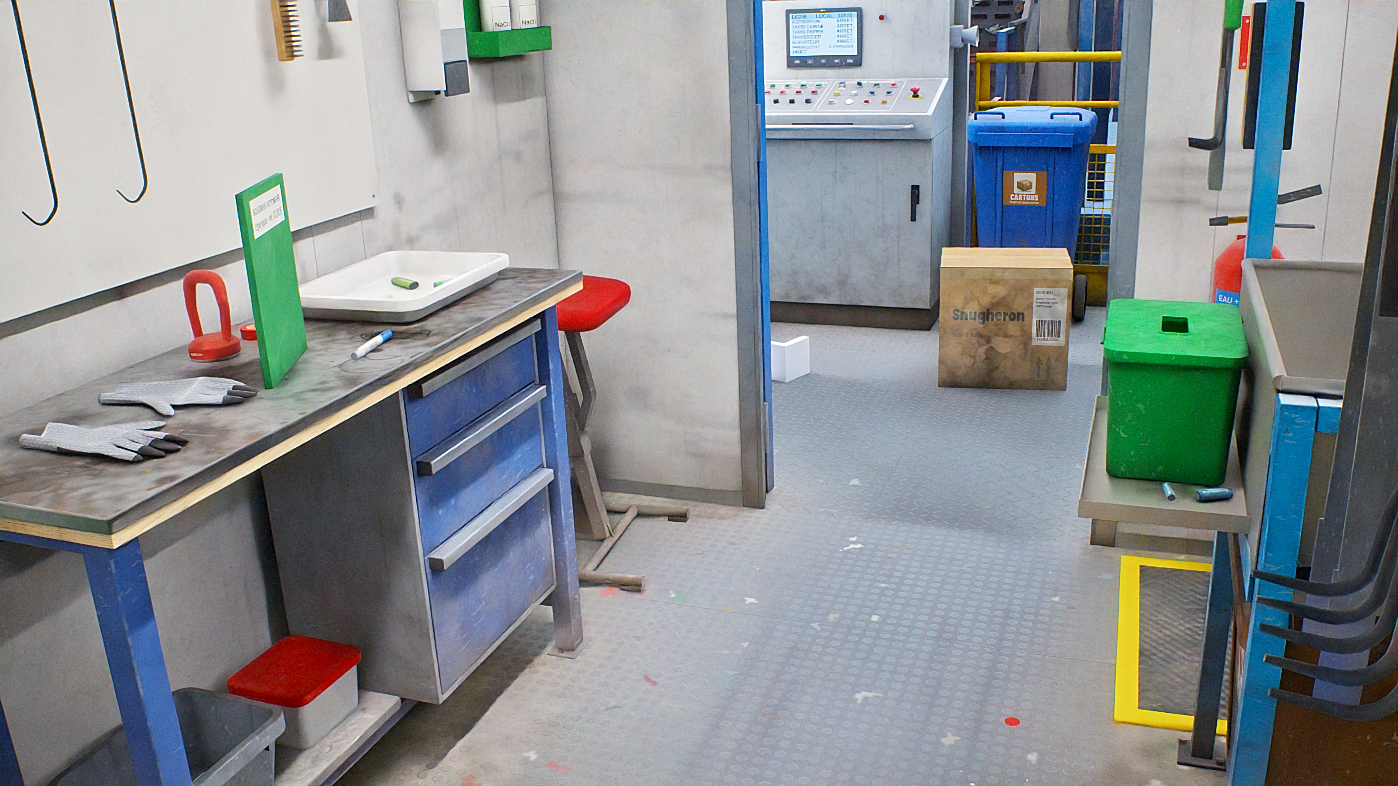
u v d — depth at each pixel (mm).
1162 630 2714
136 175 1956
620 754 2381
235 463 1585
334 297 2179
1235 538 1790
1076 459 3724
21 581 1820
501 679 2662
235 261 2219
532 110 3245
